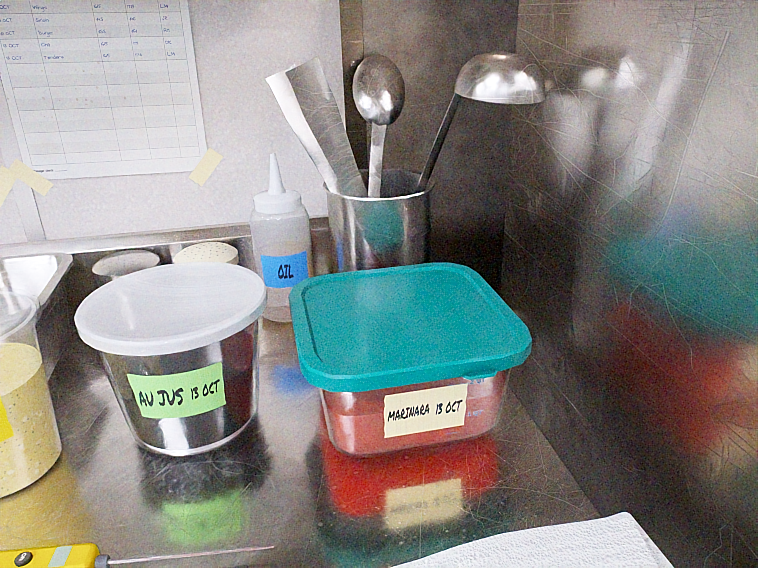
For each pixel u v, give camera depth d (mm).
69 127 722
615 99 471
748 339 366
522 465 505
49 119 714
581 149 528
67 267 664
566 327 592
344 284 599
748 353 368
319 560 424
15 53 680
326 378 449
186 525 456
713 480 411
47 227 768
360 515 461
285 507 470
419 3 750
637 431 493
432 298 566
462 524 450
